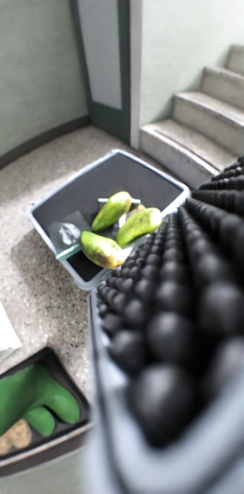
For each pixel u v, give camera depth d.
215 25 0.339
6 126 0.725
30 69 0.541
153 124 0.750
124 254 0.404
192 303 0.098
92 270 0.423
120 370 0.081
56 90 0.735
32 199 0.748
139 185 0.550
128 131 0.829
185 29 0.338
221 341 0.055
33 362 0.404
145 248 0.320
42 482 0.150
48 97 0.745
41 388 0.316
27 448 0.266
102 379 0.070
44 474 0.175
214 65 0.558
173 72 0.521
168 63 0.468
